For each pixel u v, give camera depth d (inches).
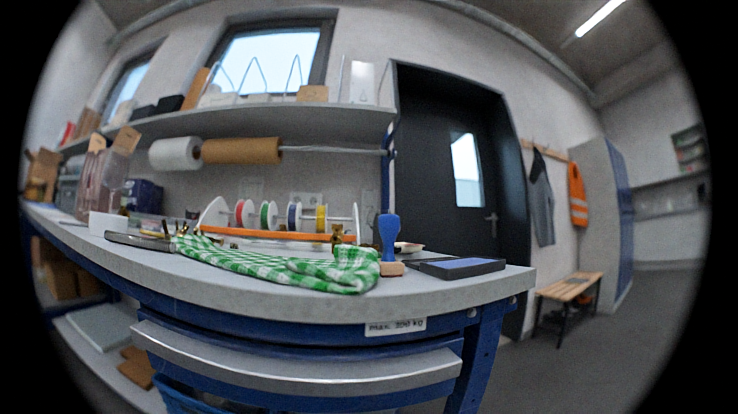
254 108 26.77
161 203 30.91
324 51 51.43
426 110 61.54
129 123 21.42
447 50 53.95
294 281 7.02
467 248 55.43
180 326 5.63
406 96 61.35
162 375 9.16
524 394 19.03
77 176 8.93
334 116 30.90
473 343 7.92
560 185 52.87
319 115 30.45
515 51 65.40
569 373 17.60
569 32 45.46
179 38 40.29
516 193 51.61
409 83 56.93
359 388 5.21
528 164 50.59
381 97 45.53
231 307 5.66
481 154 62.21
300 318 6.04
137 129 23.72
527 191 48.23
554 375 19.83
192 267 7.05
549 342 32.95
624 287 30.45
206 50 43.56
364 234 39.01
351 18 50.56
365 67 31.26
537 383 20.30
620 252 30.87
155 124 24.37
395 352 6.93
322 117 31.10
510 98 55.05
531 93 59.43
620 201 34.93
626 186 39.96
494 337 7.77
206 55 44.67
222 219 25.04
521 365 28.81
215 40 46.00
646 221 40.26
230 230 19.71
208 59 46.07
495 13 56.53
